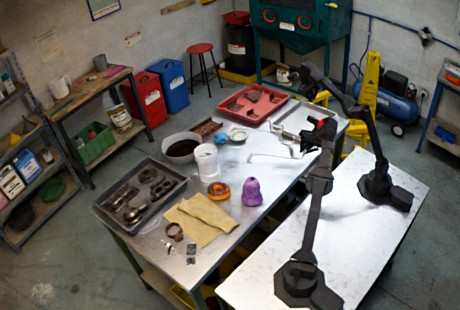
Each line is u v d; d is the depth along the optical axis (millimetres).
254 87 1889
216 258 1250
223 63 3576
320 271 1249
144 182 1509
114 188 1493
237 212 1362
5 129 2138
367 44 2631
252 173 1479
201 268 1233
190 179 1498
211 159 1357
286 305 1196
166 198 1387
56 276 2340
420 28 2087
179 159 1513
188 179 1499
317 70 1230
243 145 1597
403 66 2572
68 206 2753
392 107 2693
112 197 1441
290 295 1209
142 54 2852
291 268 1130
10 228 2575
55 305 2196
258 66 3229
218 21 3299
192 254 1270
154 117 3141
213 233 1313
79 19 2050
